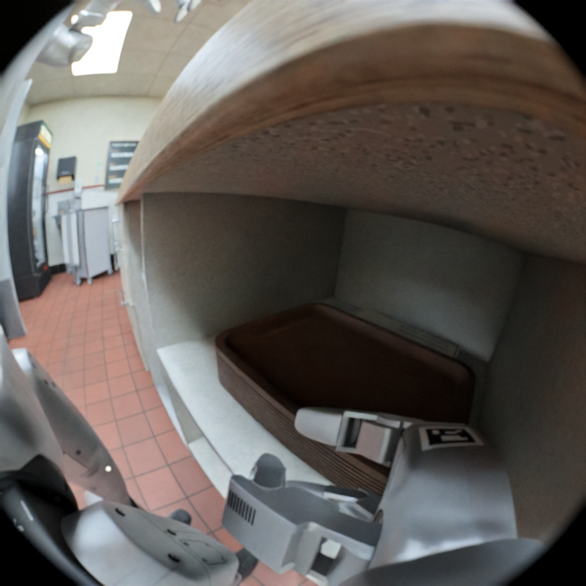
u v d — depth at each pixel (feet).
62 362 2.781
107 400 2.500
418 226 2.015
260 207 1.784
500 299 1.508
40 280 4.801
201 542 0.287
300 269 2.359
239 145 0.256
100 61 2.827
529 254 1.137
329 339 1.468
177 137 0.196
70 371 2.685
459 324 1.852
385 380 1.104
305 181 0.602
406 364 1.241
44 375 0.451
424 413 0.863
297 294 2.450
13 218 3.077
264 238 1.919
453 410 0.837
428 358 1.258
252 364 1.156
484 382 1.370
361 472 0.601
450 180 0.248
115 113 6.299
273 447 0.940
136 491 1.423
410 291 2.208
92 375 2.837
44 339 3.095
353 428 0.415
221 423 1.034
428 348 1.301
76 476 0.422
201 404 1.130
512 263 1.373
